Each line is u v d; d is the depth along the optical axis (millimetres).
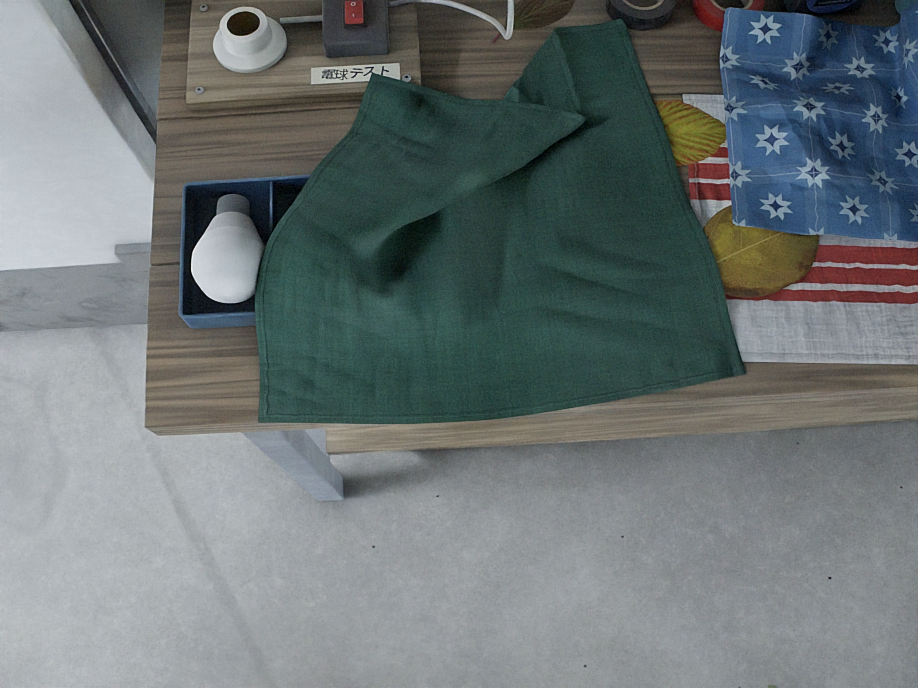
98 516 1557
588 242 801
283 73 847
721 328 788
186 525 1552
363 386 776
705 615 1506
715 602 1512
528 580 1525
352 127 848
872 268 807
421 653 1491
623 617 1506
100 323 1627
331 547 1542
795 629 1497
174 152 844
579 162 820
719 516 1554
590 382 777
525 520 1554
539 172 823
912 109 846
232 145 845
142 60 1012
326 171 801
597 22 884
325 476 1341
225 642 1496
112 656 1488
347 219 758
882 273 805
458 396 774
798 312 795
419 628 1502
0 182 1103
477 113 847
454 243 781
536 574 1527
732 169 834
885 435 1593
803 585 1518
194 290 799
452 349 781
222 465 1583
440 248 778
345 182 793
